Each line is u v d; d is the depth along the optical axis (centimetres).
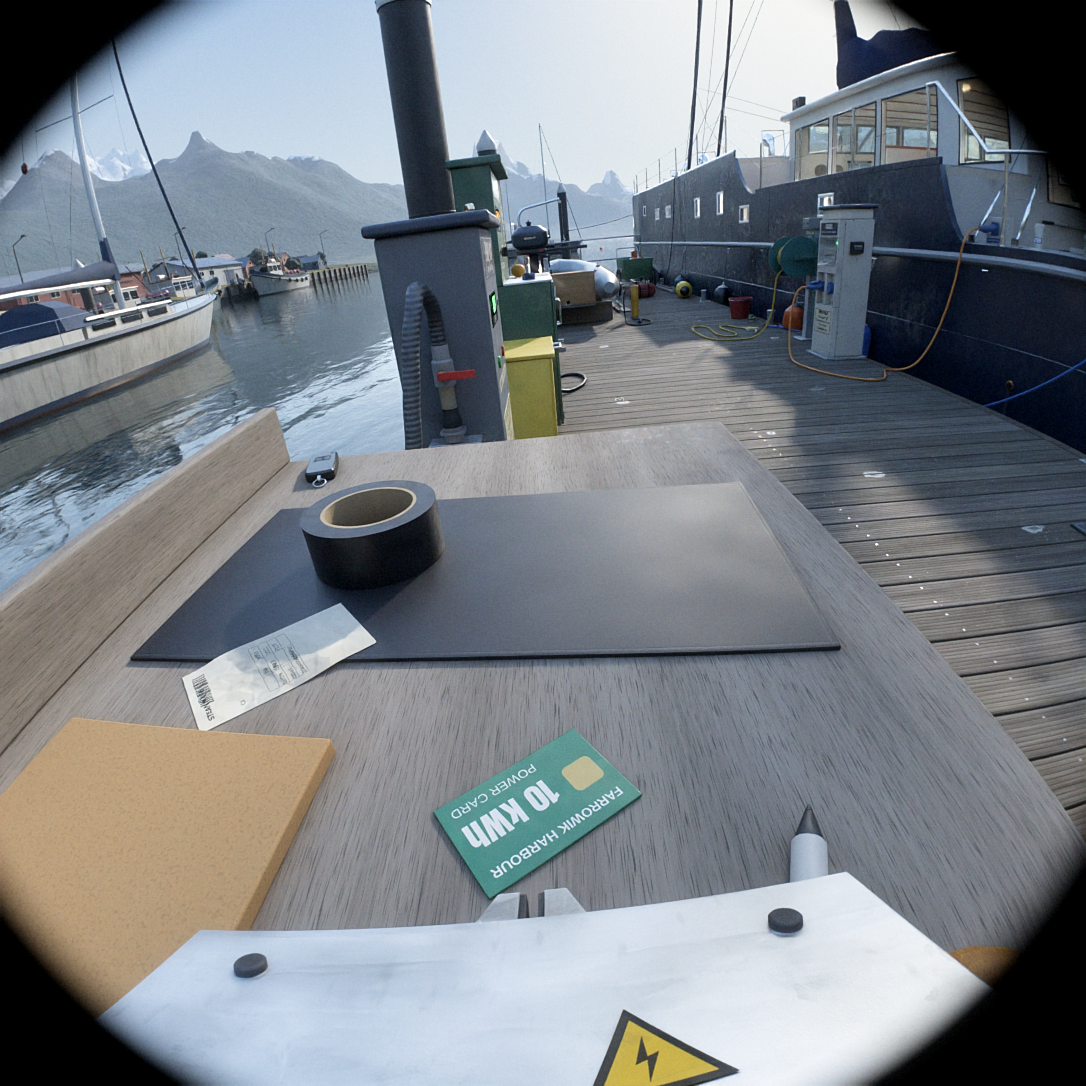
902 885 20.6
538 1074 6.4
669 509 52.1
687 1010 7.3
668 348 560.7
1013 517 204.8
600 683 33.4
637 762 28.1
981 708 27.9
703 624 36.8
